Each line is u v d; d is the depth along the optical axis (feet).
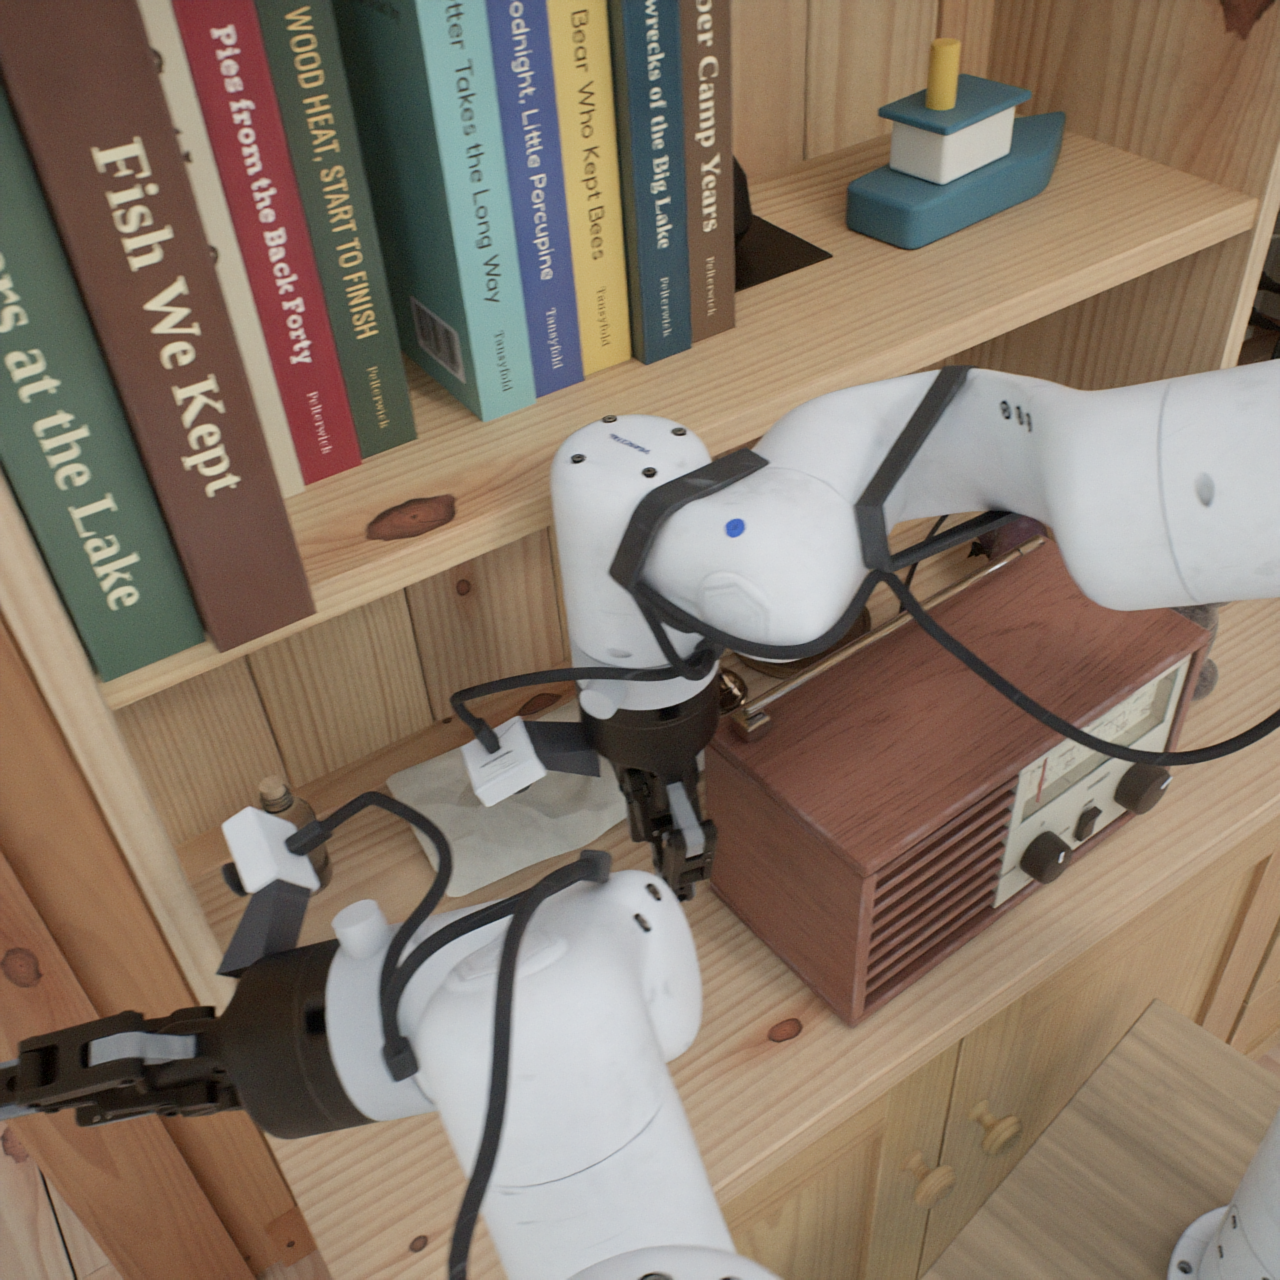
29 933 2.982
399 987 1.496
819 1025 2.657
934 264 2.629
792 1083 2.563
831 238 2.747
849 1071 2.576
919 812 2.370
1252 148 2.748
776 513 1.768
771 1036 2.644
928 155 2.660
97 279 1.467
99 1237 3.906
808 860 2.442
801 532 1.756
